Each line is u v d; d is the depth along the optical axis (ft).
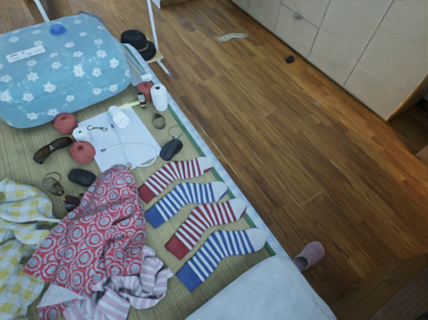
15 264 2.229
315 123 5.886
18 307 2.159
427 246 4.387
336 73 6.309
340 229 4.507
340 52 5.972
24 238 2.337
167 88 6.389
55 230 2.507
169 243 2.623
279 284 2.184
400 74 5.058
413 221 4.631
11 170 3.069
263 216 4.597
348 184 5.018
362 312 2.627
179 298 2.374
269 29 7.650
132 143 3.322
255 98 6.286
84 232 2.394
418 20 4.435
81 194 2.904
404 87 5.098
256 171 5.119
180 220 2.789
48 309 2.279
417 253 4.316
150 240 2.660
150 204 2.882
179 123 3.561
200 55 7.183
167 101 3.633
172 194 2.929
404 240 4.432
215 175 3.115
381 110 5.720
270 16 7.388
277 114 6.008
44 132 3.404
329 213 4.668
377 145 5.583
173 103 3.808
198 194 2.929
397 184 5.051
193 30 7.875
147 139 3.389
